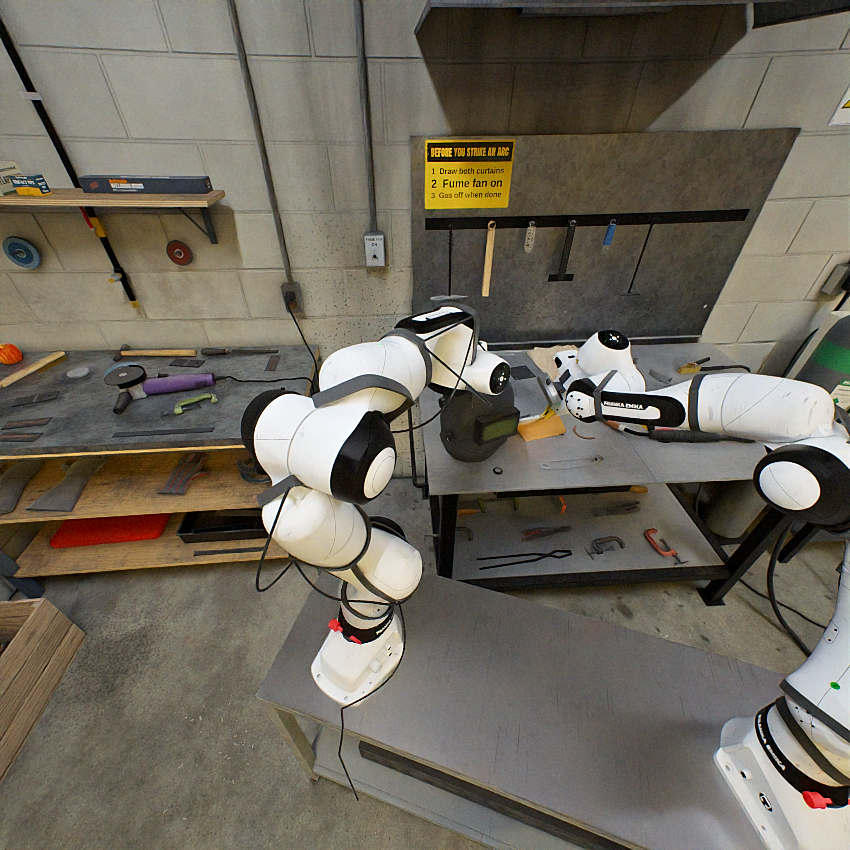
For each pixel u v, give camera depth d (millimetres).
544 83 1305
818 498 556
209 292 1630
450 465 1239
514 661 949
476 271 1638
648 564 1694
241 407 1433
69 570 1724
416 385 629
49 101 1258
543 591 1835
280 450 505
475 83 1293
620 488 1344
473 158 1398
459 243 1567
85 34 1177
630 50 1275
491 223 1497
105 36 1181
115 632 1704
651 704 888
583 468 1230
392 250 1581
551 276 1628
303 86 1268
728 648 1660
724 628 1720
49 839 1256
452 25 1210
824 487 550
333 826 1263
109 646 1663
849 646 584
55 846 1245
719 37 1277
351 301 1693
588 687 910
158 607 1782
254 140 1342
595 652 965
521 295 1715
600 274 1684
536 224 1540
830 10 1051
